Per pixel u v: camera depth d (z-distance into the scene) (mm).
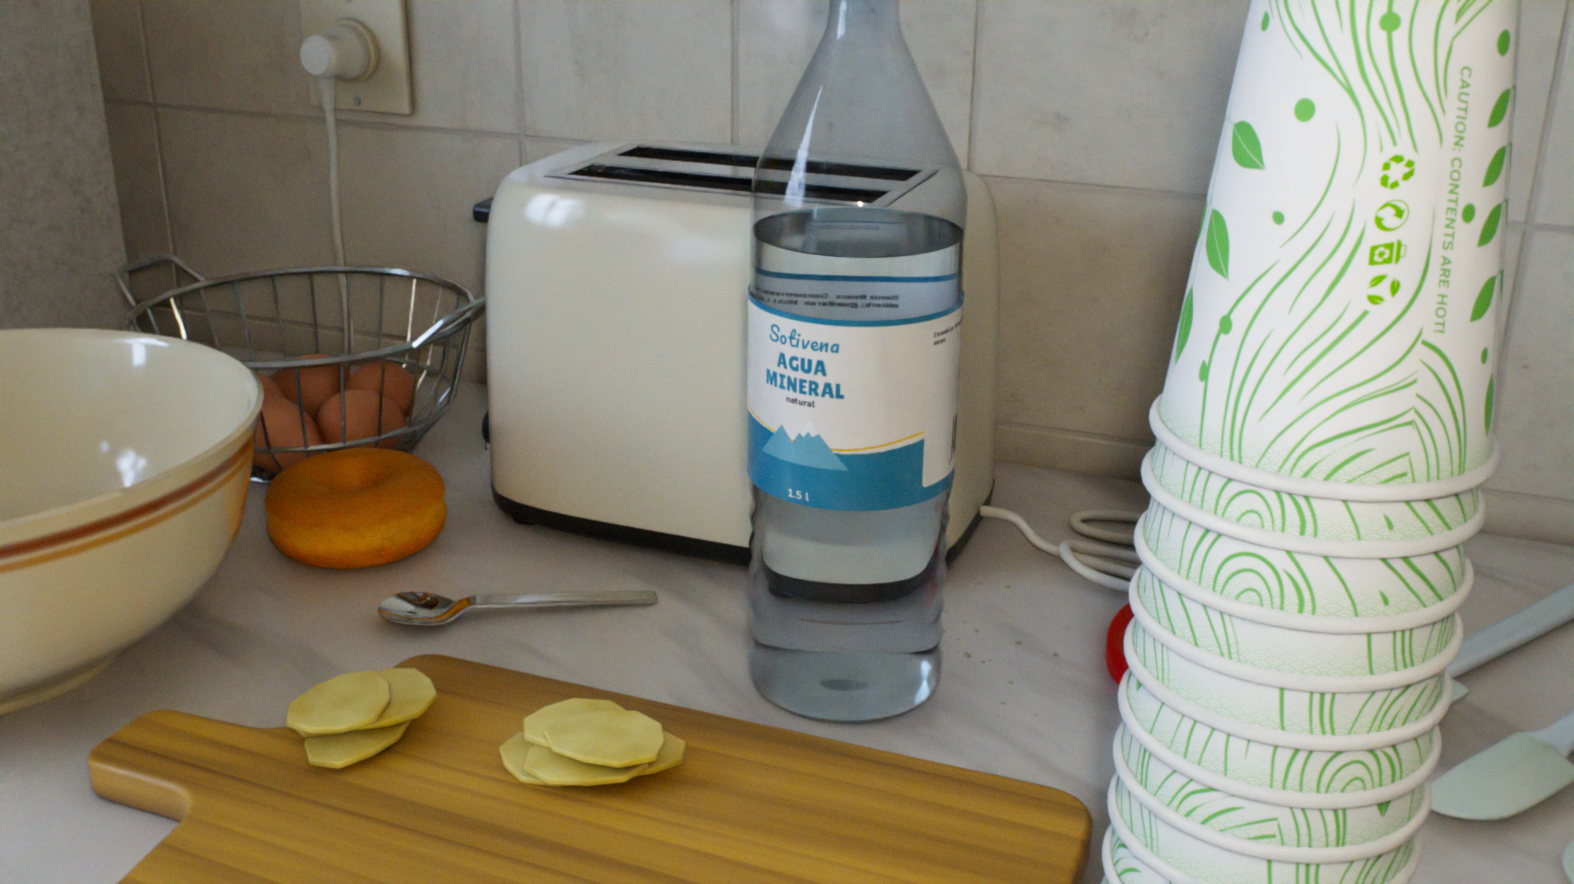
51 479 809
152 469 802
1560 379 840
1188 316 365
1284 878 381
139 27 1102
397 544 807
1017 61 888
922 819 583
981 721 682
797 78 939
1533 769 629
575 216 783
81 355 806
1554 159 805
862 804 592
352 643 741
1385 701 365
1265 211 338
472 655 731
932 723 680
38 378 807
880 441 625
